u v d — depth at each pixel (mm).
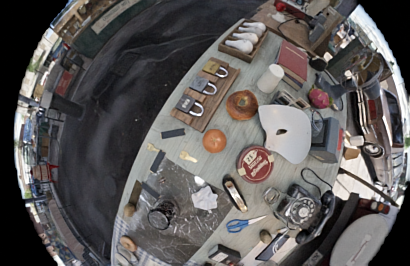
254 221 293
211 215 300
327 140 221
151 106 1123
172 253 282
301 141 254
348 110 1125
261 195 306
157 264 271
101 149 1081
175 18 1300
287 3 327
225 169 315
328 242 477
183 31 1243
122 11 940
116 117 1118
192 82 312
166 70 1166
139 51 1219
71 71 959
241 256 281
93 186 1029
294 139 272
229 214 302
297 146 265
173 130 324
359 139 837
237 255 259
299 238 209
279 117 280
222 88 329
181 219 299
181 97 308
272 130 286
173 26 1267
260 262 273
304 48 340
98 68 1228
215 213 301
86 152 1077
